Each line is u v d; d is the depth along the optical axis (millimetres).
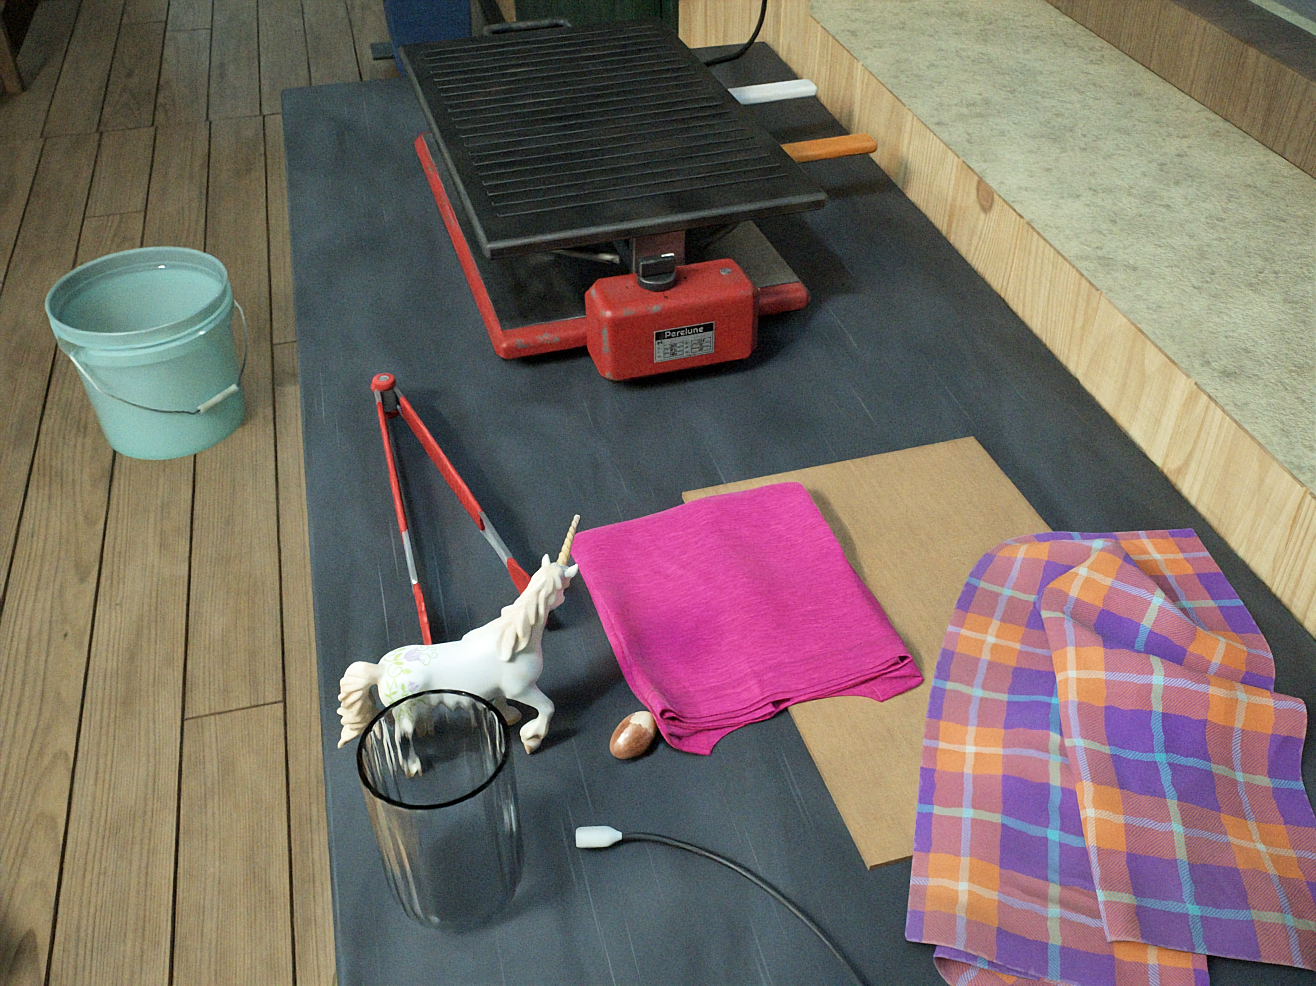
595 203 916
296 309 1026
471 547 795
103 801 1727
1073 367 949
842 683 691
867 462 852
